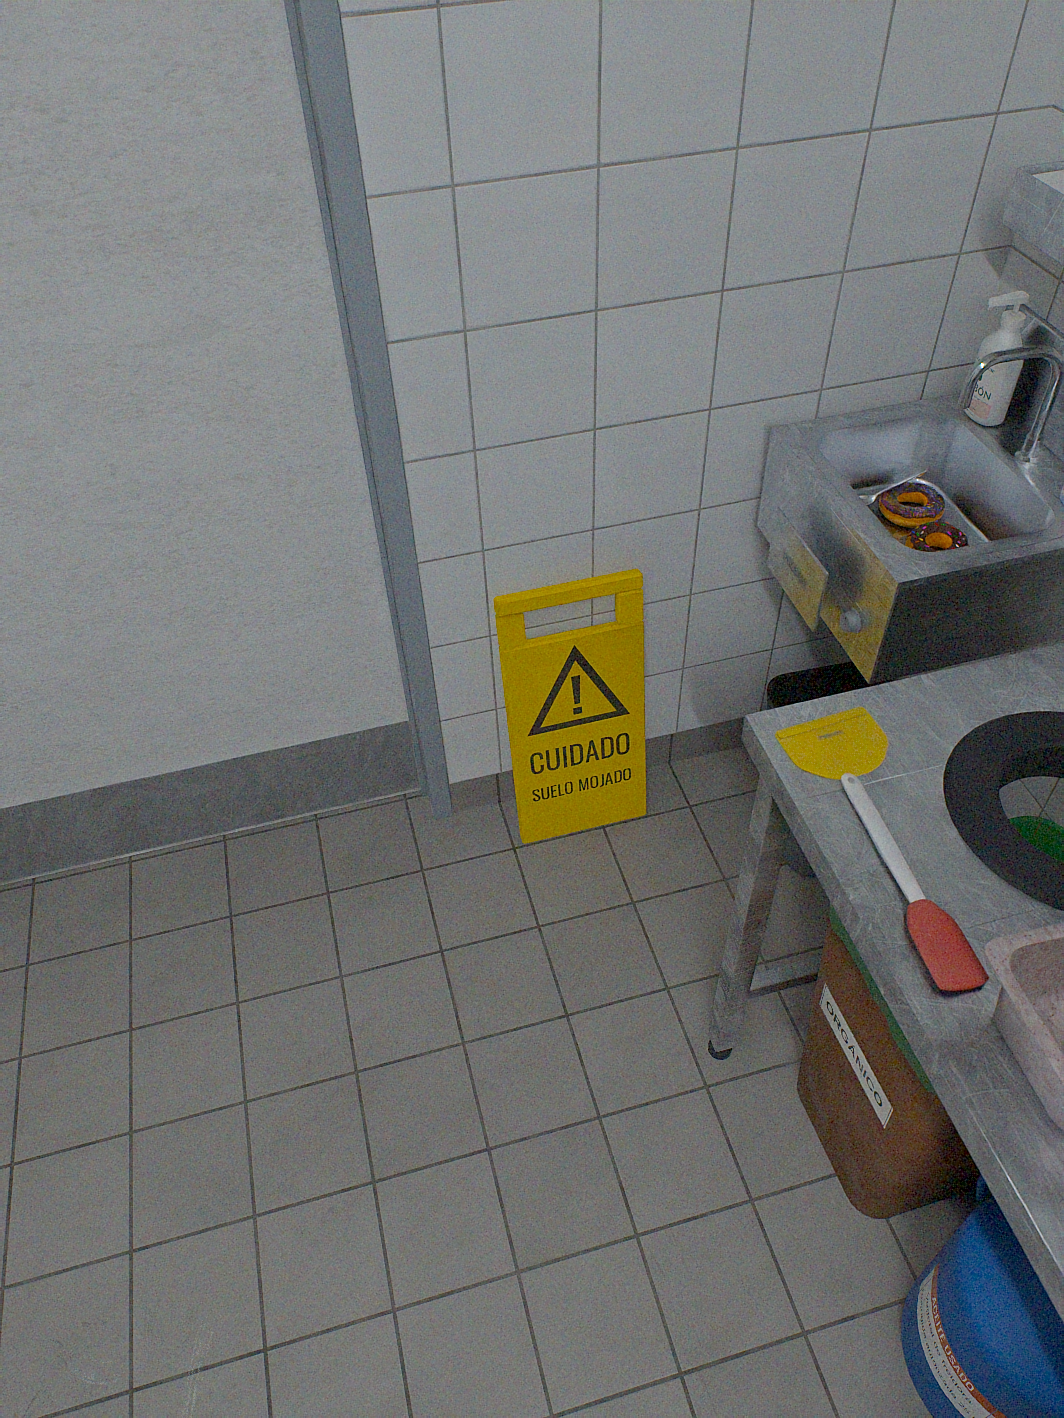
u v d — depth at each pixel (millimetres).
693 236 1491
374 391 1520
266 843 2240
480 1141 1788
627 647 1981
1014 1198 881
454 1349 1574
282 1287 1640
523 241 1431
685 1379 1538
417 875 2171
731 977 1655
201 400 1550
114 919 2119
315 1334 1594
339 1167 1765
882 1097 1426
